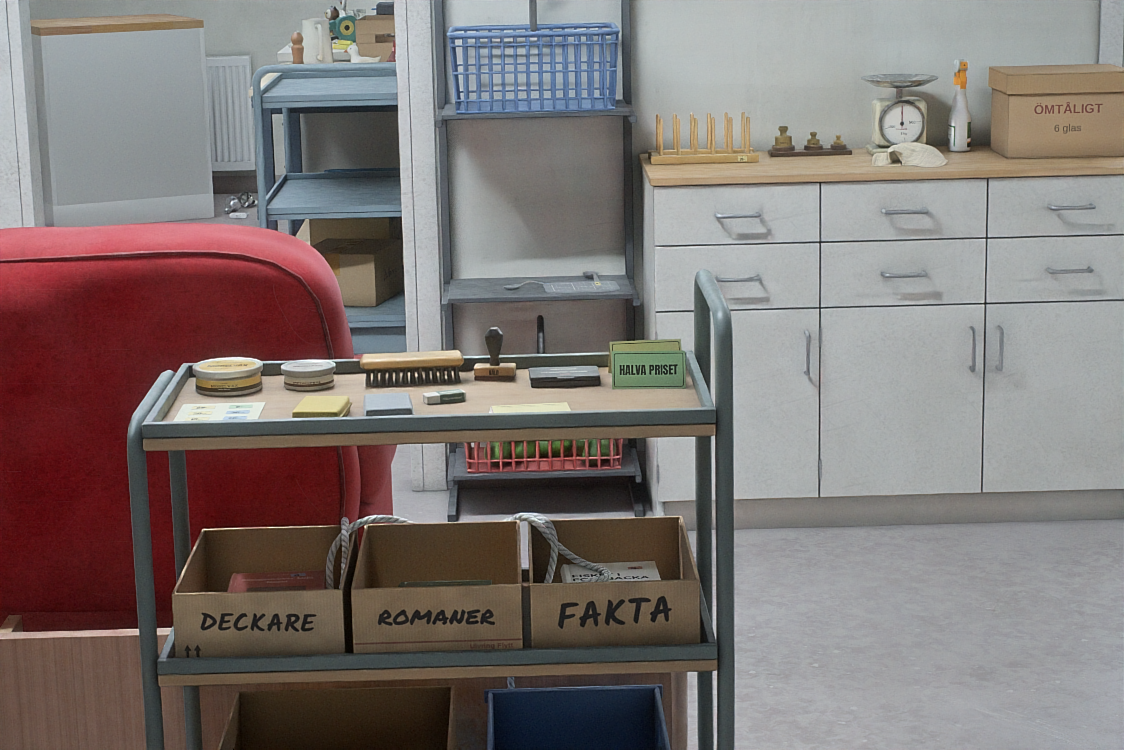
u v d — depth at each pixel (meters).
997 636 4.608
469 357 3.331
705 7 5.559
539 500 5.690
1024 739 4.061
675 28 5.569
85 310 3.554
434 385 3.241
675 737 3.572
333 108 7.674
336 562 3.362
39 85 10.280
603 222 5.670
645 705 3.409
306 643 3.063
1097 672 4.389
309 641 3.062
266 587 3.237
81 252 3.569
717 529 3.027
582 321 5.724
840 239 5.210
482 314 5.714
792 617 4.754
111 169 10.397
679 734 3.572
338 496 3.665
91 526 3.640
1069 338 5.272
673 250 5.208
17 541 3.647
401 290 7.398
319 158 8.803
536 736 3.417
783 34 5.577
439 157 5.589
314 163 8.807
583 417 2.974
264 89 7.012
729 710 3.077
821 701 4.269
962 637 4.606
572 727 3.415
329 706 3.403
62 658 3.519
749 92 5.607
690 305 5.237
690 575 3.162
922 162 5.282
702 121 5.620
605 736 3.419
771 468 5.325
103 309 3.555
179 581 3.099
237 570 3.361
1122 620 4.688
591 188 5.651
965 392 5.295
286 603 3.050
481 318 5.717
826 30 5.577
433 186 5.629
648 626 3.067
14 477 3.625
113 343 3.565
